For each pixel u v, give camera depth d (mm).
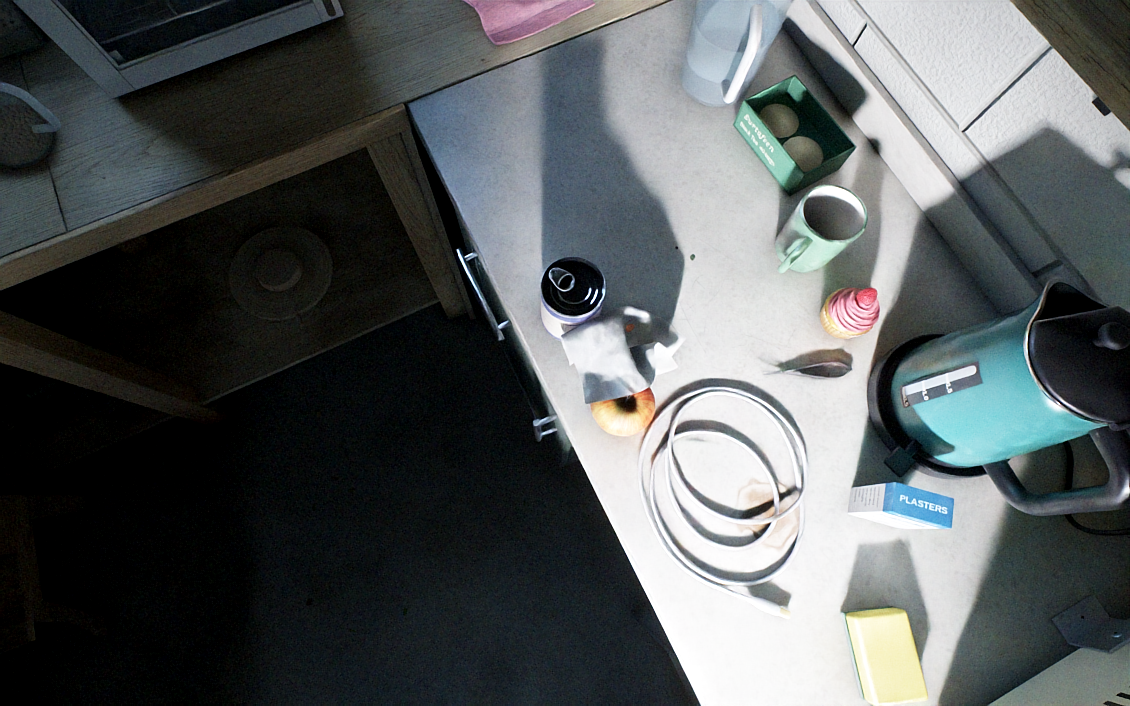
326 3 792
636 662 1440
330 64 856
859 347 733
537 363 725
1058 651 633
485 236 776
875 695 592
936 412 616
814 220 760
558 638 1455
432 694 1418
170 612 1468
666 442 693
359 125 826
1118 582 654
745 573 655
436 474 1571
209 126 824
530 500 1552
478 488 1561
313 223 1623
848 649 633
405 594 1483
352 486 1560
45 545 1513
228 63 856
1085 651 610
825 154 797
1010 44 614
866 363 727
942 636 637
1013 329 535
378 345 1676
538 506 1548
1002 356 534
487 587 1489
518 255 768
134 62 793
